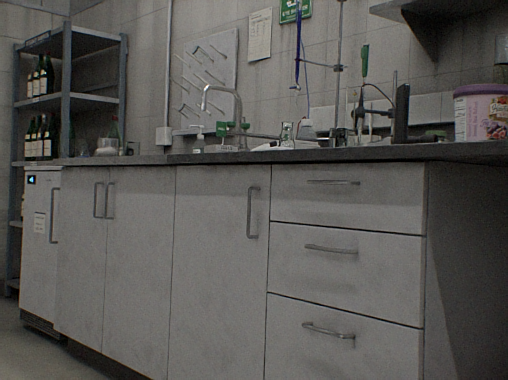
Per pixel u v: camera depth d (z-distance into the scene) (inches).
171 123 134.01
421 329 53.14
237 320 71.99
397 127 55.97
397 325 54.48
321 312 61.56
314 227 62.66
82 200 106.60
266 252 68.34
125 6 152.08
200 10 126.55
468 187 56.85
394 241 54.93
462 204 56.33
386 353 55.31
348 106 91.52
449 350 55.40
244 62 114.64
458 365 56.25
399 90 55.91
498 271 60.16
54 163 112.65
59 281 112.94
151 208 88.33
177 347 81.73
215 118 119.79
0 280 168.07
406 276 53.86
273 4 108.79
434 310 53.99
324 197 61.71
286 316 65.50
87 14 169.06
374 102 87.77
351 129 90.99
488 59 77.07
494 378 59.87
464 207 56.53
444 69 81.68
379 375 55.86
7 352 113.40
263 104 109.94
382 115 78.55
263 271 68.64
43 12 173.94
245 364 70.59
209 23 123.91
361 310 57.61
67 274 110.32
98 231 101.37
